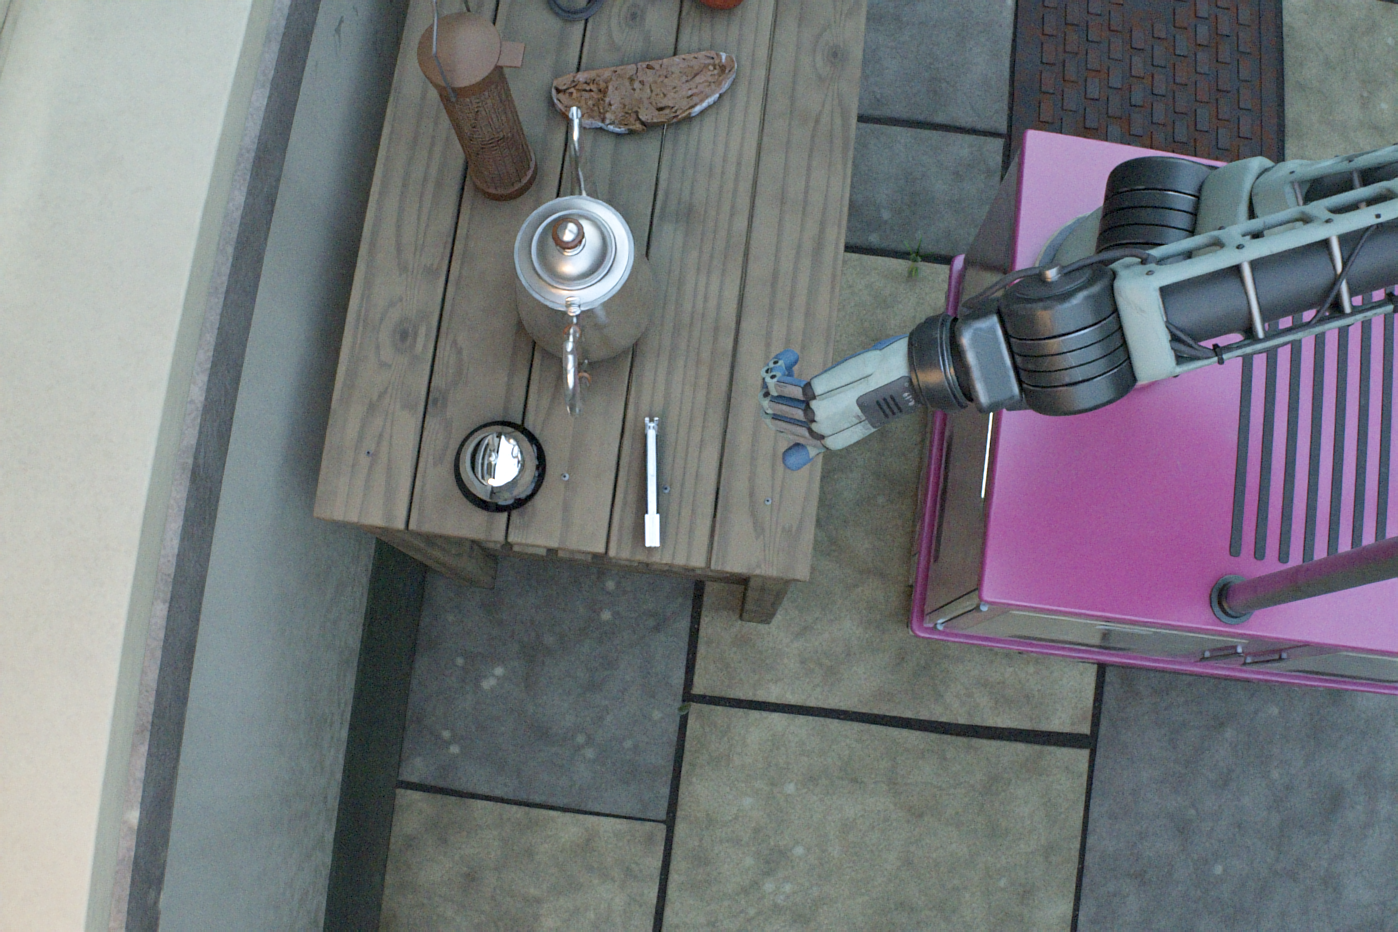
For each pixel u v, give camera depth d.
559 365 1.317
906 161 2.167
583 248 1.147
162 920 1.150
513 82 1.371
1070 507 1.438
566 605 2.056
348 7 1.381
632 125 1.344
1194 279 0.866
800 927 1.963
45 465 0.959
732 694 2.029
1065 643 1.755
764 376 0.998
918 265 2.135
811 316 1.319
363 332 1.328
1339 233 0.826
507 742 2.022
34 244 0.985
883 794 1.995
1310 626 1.407
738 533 1.284
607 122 1.345
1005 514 1.438
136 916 0.976
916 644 2.033
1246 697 2.001
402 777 2.018
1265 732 1.990
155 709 0.988
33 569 0.946
